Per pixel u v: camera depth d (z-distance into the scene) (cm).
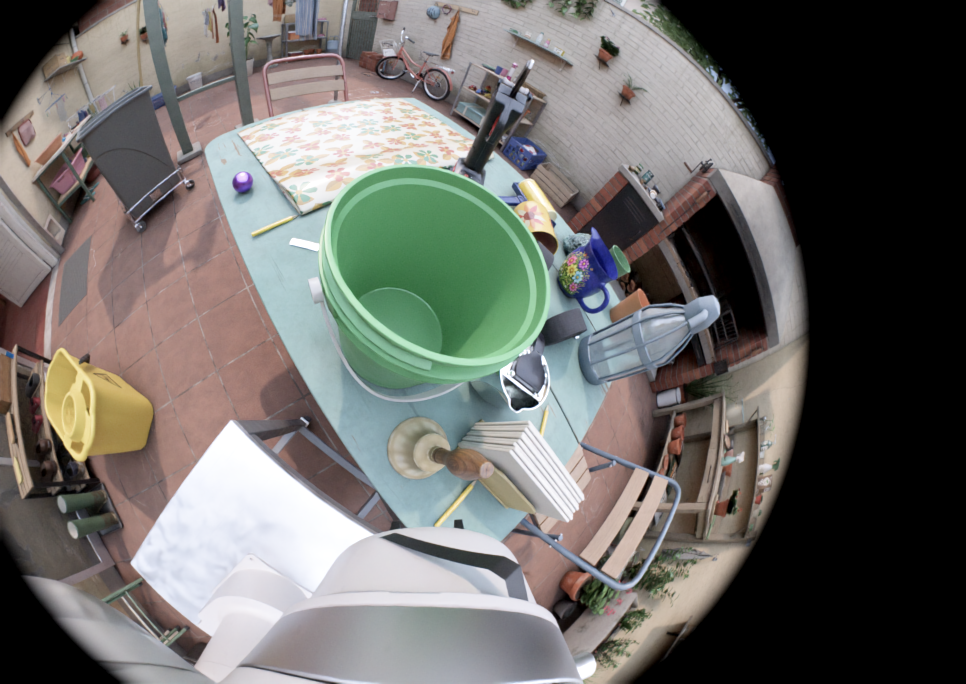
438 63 201.9
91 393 43.3
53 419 33.8
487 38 128.8
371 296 35.1
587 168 158.8
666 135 59.1
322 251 15.3
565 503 18.2
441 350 33.9
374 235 24.0
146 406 77.0
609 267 35.1
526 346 13.6
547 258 34.0
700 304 13.8
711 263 69.8
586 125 128.4
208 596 16.3
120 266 100.2
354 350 21.9
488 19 104.4
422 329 34.7
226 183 39.6
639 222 104.2
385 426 30.0
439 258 28.0
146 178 88.4
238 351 100.0
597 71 74.0
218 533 21.4
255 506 24.1
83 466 51.1
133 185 82.8
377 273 31.7
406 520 26.1
